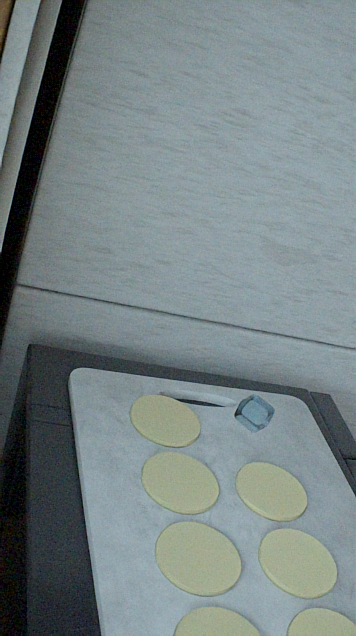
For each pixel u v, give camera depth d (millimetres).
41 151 693
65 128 634
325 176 708
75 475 533
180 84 630
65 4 889
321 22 618
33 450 542
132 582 446
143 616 424
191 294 759
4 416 806
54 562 453
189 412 627
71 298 737
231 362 820
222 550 490
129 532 485
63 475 529
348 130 684
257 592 472
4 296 831
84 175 663
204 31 606
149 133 652
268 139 676
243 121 661
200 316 777
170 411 619
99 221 693
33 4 280
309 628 449
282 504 556
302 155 691
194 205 701
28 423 569
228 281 758
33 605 417
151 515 507
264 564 490
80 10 604
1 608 555
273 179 700
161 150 663
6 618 515
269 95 651
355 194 726
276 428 660
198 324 783
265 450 624
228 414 655
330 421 726
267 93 649
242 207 712
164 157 668
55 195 669
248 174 693
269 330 805
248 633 430
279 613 460
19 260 705
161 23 596
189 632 417
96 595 436
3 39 287
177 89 632
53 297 731
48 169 653
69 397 617
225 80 635
